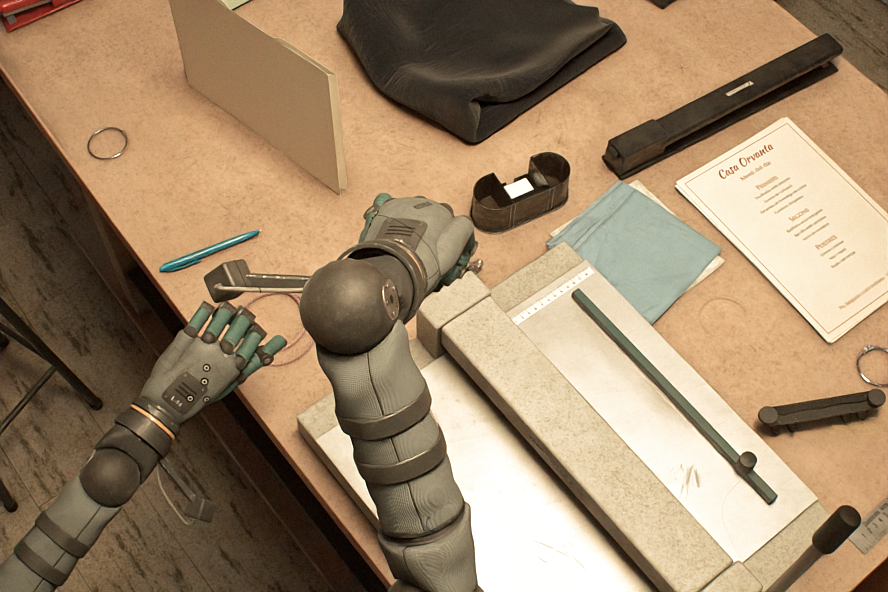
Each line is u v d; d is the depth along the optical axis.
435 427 0.812
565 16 1.725
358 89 1.669
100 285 2.614
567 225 1.548
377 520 1.297
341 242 1.537
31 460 2.398
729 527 1.287
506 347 1.318
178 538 2.318
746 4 1.765
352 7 1.644
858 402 1.384
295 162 1.602
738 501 1.303
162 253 1.527
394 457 0.795
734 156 1.606
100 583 2.267
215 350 1.238
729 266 1.523
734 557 1.270
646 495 1.230
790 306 1.493
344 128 1.633
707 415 1.357
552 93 1.668
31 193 2.742
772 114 1.654
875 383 1.433
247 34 1.435
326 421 1.353
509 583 1.255
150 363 2.515
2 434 2.426
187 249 1.530
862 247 1.532
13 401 2.466
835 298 1.491
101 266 2.510
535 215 1.556
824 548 1.063
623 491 1.232
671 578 1.184
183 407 1.241
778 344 1.465
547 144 1.621
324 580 2.278
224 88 1.597
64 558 1.184
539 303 1.431
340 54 1.703
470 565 0.846
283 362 1.443
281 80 1.460
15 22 1.730
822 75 1.685
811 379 1.440
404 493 0.807
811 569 1.316
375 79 1.637
